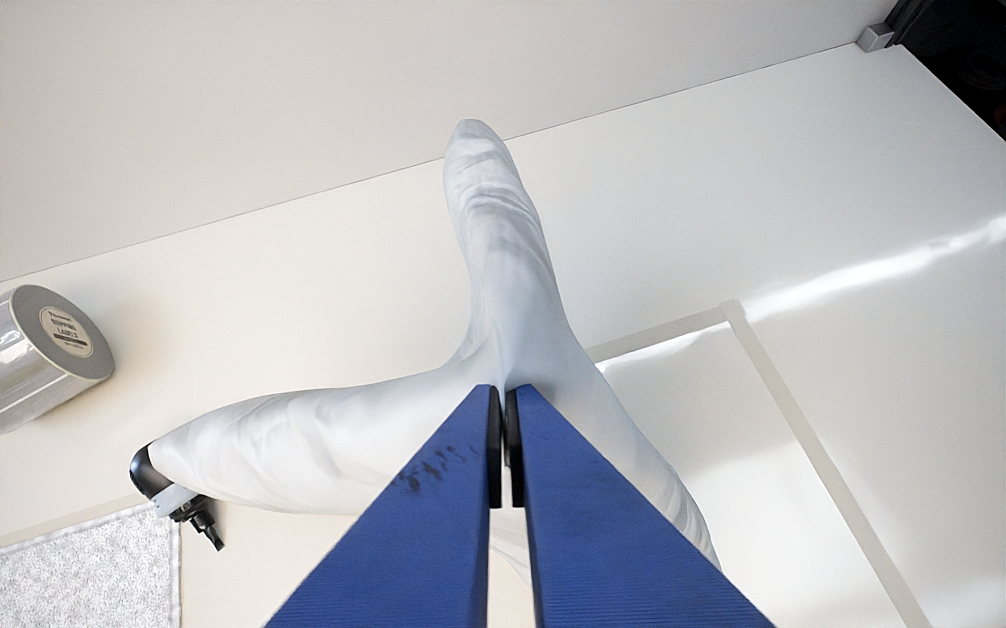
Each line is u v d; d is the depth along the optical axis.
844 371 0.518
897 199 0.608
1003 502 0.455
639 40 0.608
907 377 0.511
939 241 0.579
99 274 0.627
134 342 0.581
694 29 0.619
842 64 0.715
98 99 0.470
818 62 0.720
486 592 0.056
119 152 0.525
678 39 0.625
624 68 0.640
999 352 0.517
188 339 0.579
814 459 0.481
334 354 0.559
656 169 0.650
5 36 0.404
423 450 0.068
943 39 1.531
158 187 0.579
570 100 0.660
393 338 0.564
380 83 0.549
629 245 0.601
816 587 0.435
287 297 0.596
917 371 0.513
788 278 0.569
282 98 0.528
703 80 0.706
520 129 0.678
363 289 0.595
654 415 0.509
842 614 0.425
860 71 0.707
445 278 0.595
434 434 0.074
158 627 0.446
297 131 0.570
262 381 0.550
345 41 0.495
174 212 0.618
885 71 0.704
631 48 0.615
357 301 0.588
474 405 0.089
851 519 0.456
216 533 0.476
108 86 0.463
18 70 0.428
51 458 0.525
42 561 0.477
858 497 0.464
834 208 0.607
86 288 0.619
